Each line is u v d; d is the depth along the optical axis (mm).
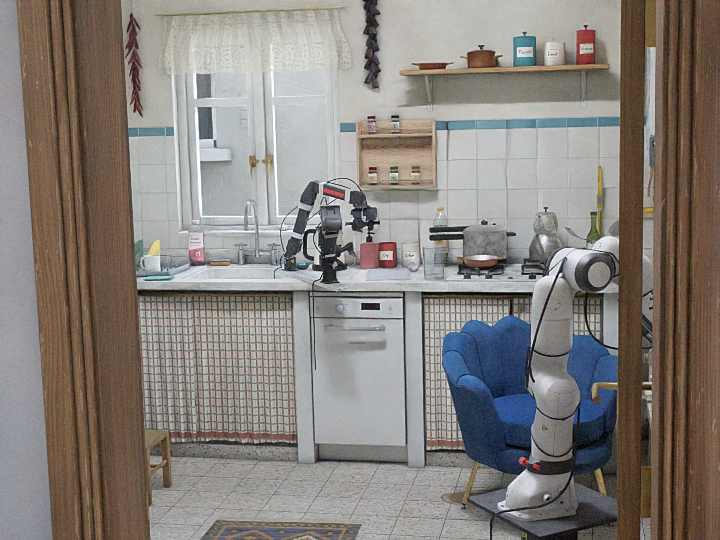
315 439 5379
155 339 5481
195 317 5452
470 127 5609
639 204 1834
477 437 4409
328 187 5375
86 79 1760
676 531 1653
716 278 1584
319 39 5668
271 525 4615
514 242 5649
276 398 5435
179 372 5476
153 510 4837
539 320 2921
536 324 2974
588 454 4338
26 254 1806
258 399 5448
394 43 5625
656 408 1689
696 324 1599
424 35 5591
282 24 5674
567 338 2967
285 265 5487
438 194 5687
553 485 2992
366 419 5315
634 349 1870
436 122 5637
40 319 1793
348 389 5311
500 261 5623
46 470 1855
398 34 5615
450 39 5569
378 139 5700
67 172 1755
